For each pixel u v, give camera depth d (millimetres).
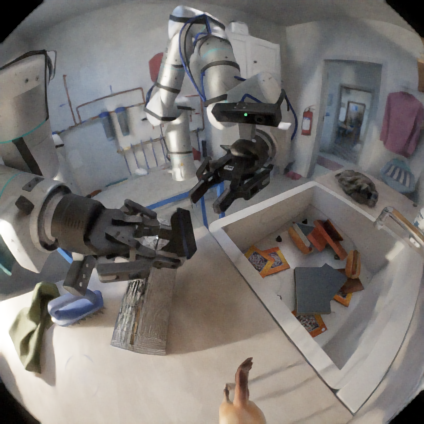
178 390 156
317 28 939
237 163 252
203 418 116
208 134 1888
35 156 131
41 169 154
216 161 296
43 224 114
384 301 208
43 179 121
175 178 813
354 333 220
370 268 442
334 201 555
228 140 1686
